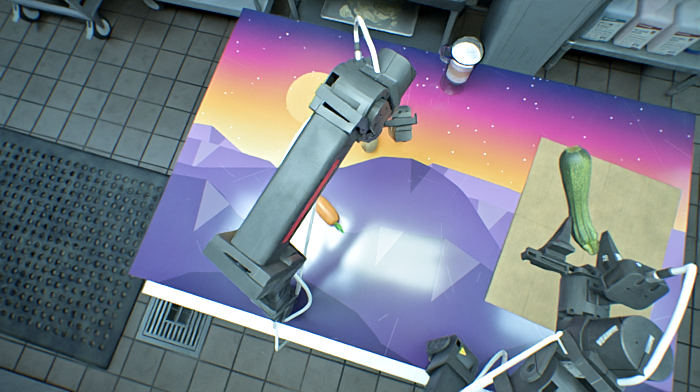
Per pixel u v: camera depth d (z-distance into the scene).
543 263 0.450
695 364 1.366
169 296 0.797
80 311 1.469
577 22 1.083
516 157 0.846
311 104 0.363
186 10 1.817
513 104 0.878
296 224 0.398
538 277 0.776
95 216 1.563
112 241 1.535
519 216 0.808
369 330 0.764
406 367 0.748
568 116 0.866
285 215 0.372
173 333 1.450
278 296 0.565
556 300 0.764
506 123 0.867
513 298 0.767
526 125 0.864
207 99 0.906
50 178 1.623
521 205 0.814
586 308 0.405
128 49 1.773
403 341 0.757
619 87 1.646
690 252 1.464
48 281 1.514
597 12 1.288
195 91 1.706
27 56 1.781
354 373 1.394
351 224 0.820
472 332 0.757
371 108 0.362
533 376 0.366
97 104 1.705
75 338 1.457
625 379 0.333
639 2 1.326
